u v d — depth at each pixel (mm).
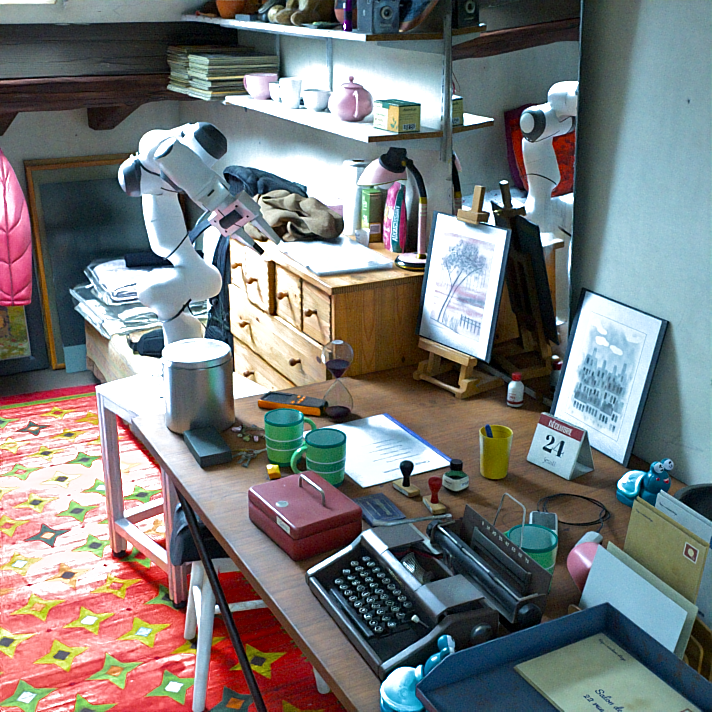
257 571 1861
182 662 2750
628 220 2240
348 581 1812
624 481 2097
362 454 2313
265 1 3439
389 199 3021
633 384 2254
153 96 4130
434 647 1581
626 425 2268
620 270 2289
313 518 1904
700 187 2041
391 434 2416
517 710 1357
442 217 2677
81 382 4640
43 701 2599
